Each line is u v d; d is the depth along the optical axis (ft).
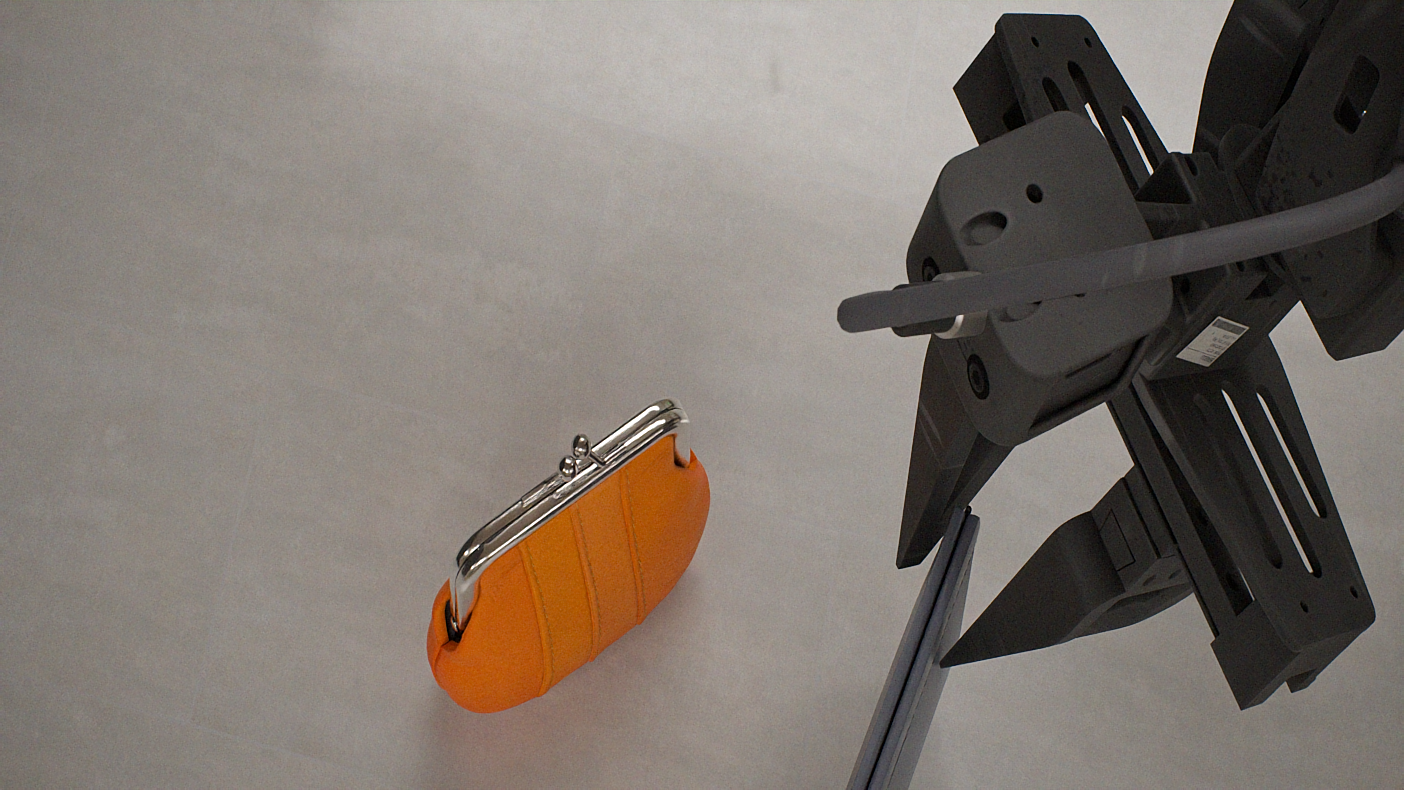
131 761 2.578
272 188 2.800
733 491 2.711
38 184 2.786
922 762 2.623
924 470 2.363
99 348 2.726
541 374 2.744
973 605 2.683
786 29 2.901
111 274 2.755
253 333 2.741
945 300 1.742
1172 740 2.646
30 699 2.594
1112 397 1.982
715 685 2.639
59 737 2.583
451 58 2.865
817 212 2.826
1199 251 1.676
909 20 2.914
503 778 2.594
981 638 2.340
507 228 2.799
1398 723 2.665
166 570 2.648
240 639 2.627
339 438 2.707
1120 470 2.743
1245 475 2.138
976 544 2.706
